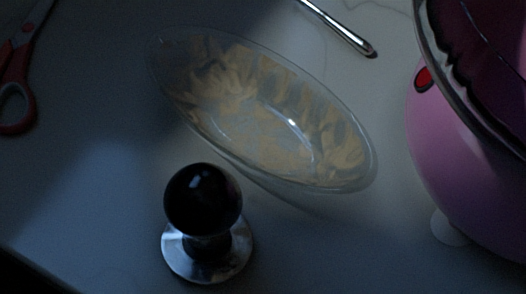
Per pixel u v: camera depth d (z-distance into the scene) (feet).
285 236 1.857
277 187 1.933
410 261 1.817
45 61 2.161
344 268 1.809
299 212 1.893
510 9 1.811
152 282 1.791
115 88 2.106
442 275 1.795
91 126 2.036
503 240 1.650
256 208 1.900
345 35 2.172
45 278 1.818
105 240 1.851
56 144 2.005
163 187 1.933
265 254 1.831
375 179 1.944
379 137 2.014
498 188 1.622
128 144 2.005
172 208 1.604
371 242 1.846
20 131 2.012
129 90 2.102
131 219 1.883
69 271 1.804
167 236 1.818
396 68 2.142
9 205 1.903
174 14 2.255
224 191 1.592
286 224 1.875
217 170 1.613
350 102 2.077
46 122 2.044
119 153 1.989
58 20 2.248
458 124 1.693
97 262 1.818
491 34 1.766
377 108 2.066
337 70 2.137
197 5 2.275
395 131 2.024
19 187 1.932
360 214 1.889
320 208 1.899
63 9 2.273
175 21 2.240
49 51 2.182
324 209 1.897
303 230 1.866
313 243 1.846
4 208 1.898
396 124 2.037
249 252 1.795
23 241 1.847
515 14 1.809
